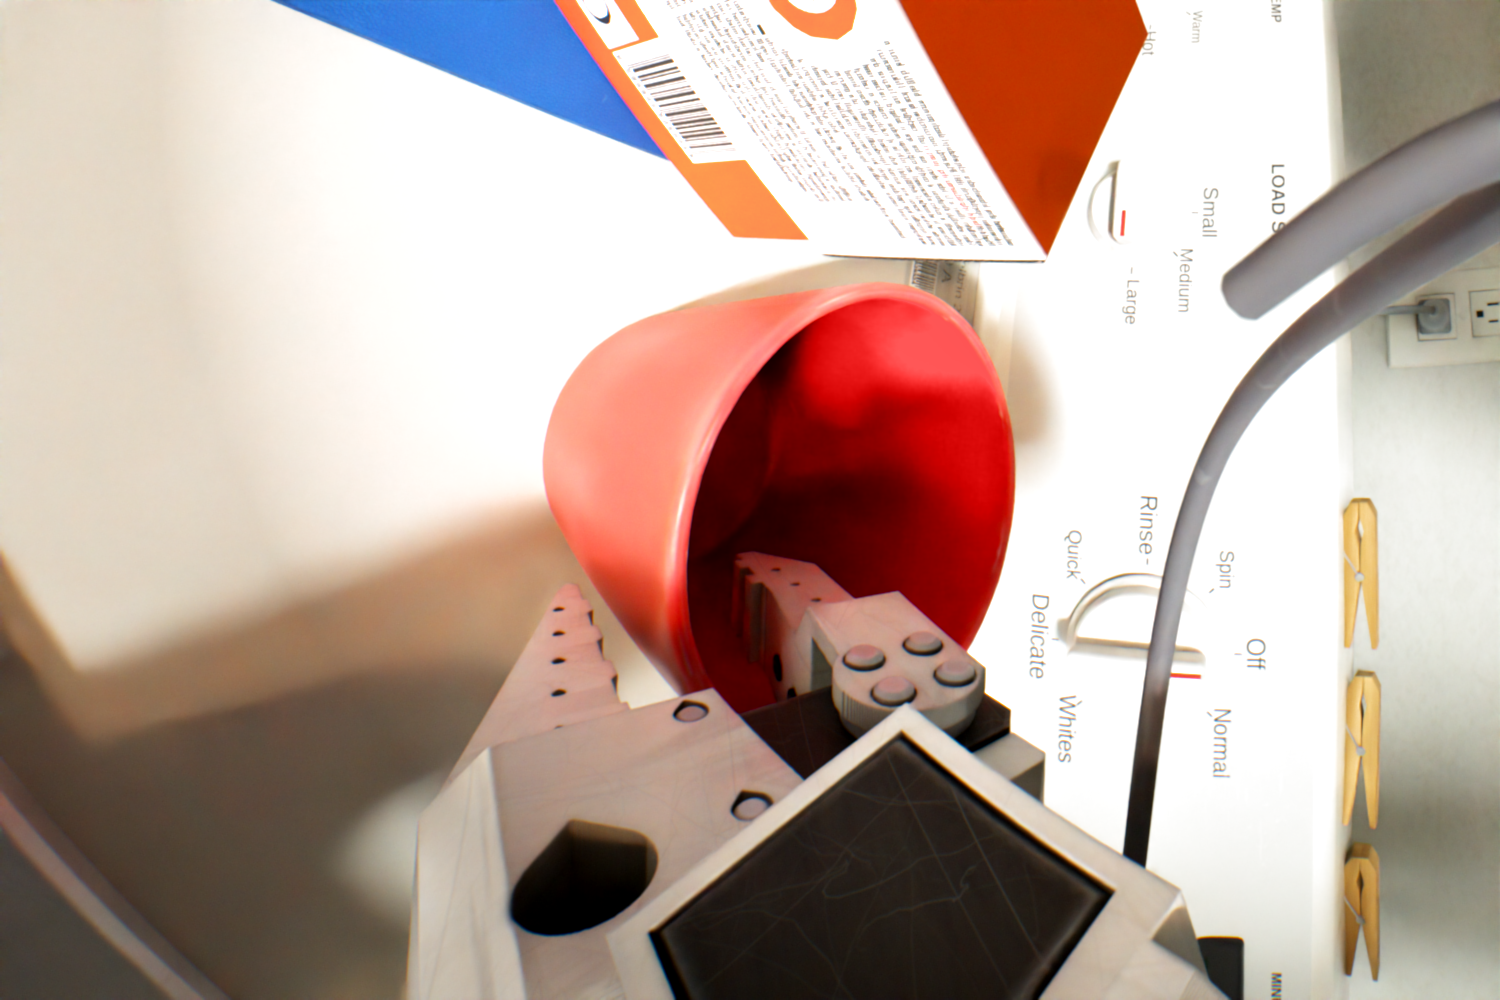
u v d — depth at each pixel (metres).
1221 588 0.241
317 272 0.075
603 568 0.082
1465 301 0.456
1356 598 0.252
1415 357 0.448
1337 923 0.175
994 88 0.134
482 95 0.113
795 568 0.108
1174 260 0.311
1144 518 0.256
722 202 0.166
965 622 0.135
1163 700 0.064
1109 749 0.207
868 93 0.122
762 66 0.123
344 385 0.075
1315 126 0.342
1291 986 0.153
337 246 0.079
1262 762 0.203
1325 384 0.284
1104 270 0.310
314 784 0.050
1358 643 0.368
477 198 0.109
